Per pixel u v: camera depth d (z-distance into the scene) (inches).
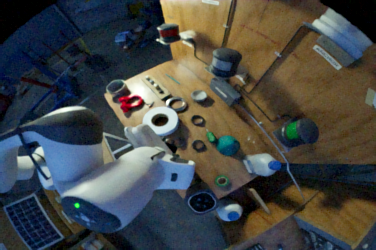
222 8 5.29
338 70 4.03
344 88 4.79
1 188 3.35
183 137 25.07
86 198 3.82
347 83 4.16
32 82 31.46
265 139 23.31
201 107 25.28
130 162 6.98
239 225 26.25
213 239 53.80
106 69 61.11
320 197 17.30
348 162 8.41
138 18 66.57
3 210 16.80
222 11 5.83
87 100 60.07
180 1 5.88
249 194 28.08
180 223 54.85
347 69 3.15
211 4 5.12
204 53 16.50
